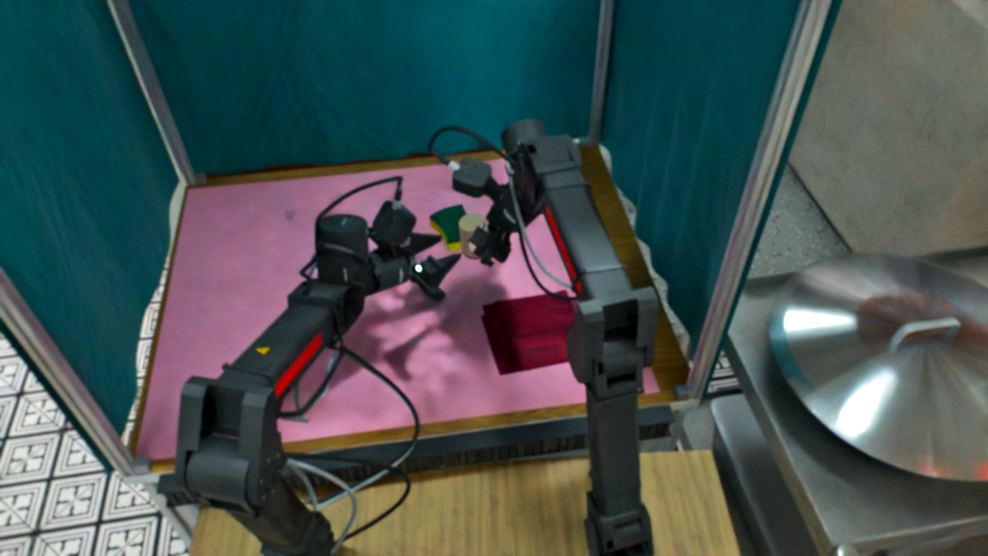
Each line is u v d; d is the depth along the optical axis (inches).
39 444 80.83
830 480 39.94
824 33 28.09
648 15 47.76
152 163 54.23
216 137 57.27
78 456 79.82
